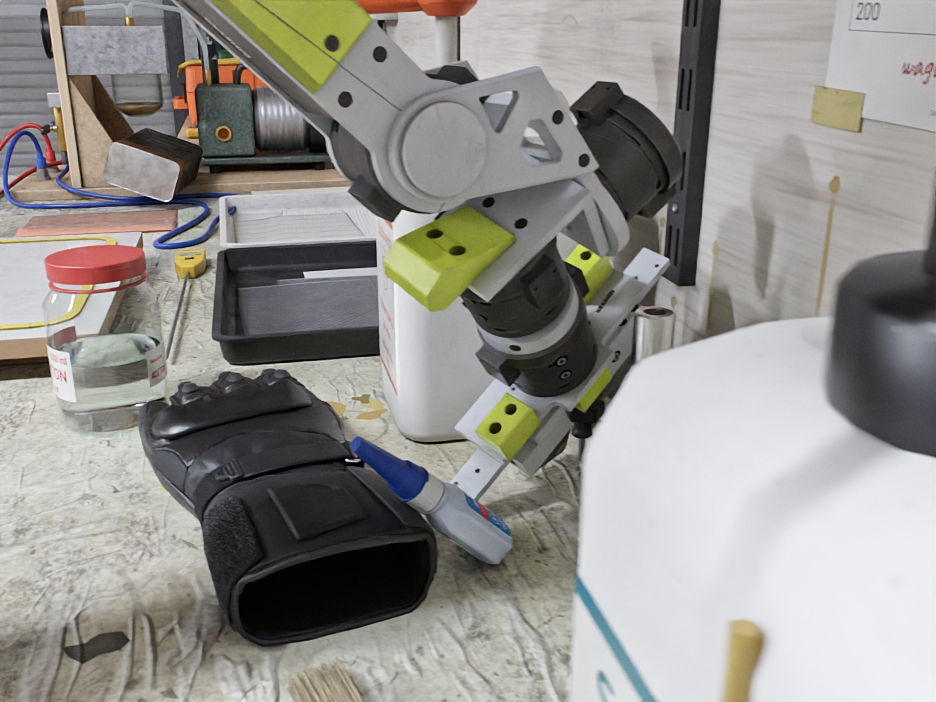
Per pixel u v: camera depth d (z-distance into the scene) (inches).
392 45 15.35
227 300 38.16
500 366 20.05
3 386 30.22
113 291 25.52
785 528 4.82
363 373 31.37
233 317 36.64
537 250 17.69
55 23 57.69
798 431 5.36
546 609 18.84
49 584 19.65
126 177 56.56
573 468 24.75
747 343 6.37
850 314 5.09
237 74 67.22
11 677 16.88
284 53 14.40
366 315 36.77
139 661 17.30
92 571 20.12
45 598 19.18
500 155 16.60
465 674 16.97
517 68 38.32
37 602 19.05
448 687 16.64
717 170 22.68
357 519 18.32
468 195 16.54
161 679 16.83
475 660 17.34
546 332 19.49
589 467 7.03
